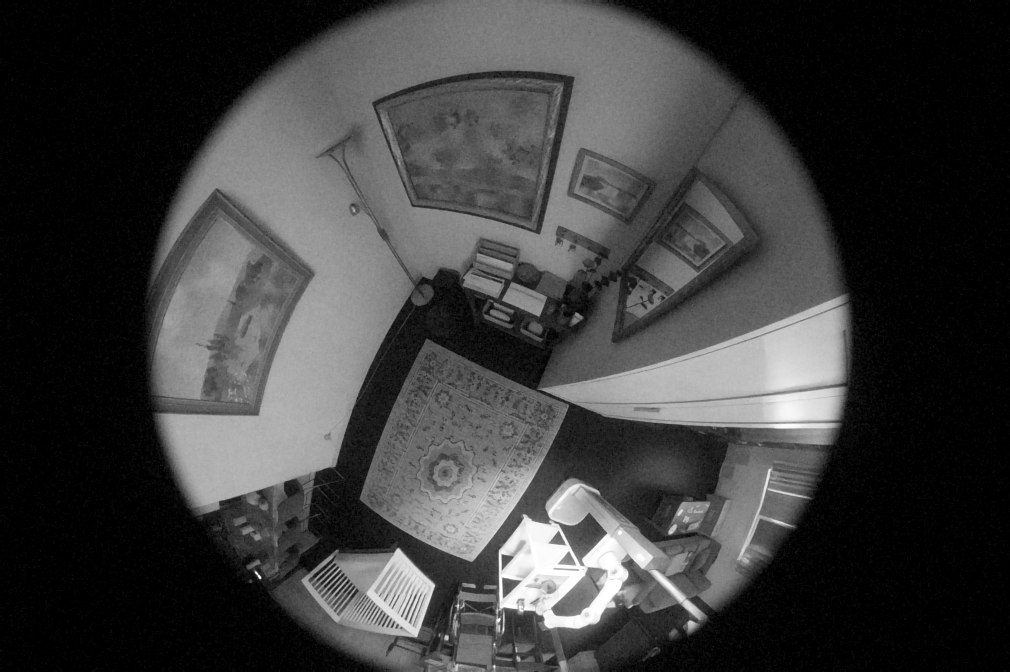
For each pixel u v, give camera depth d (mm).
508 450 1552
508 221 845
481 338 1873
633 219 516
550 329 1689
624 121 211
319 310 933
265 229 328
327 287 935
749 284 99
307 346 901
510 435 1597
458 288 1681
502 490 1418
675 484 1234
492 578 958
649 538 978
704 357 203
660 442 1474
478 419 1642
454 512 1319
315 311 899
